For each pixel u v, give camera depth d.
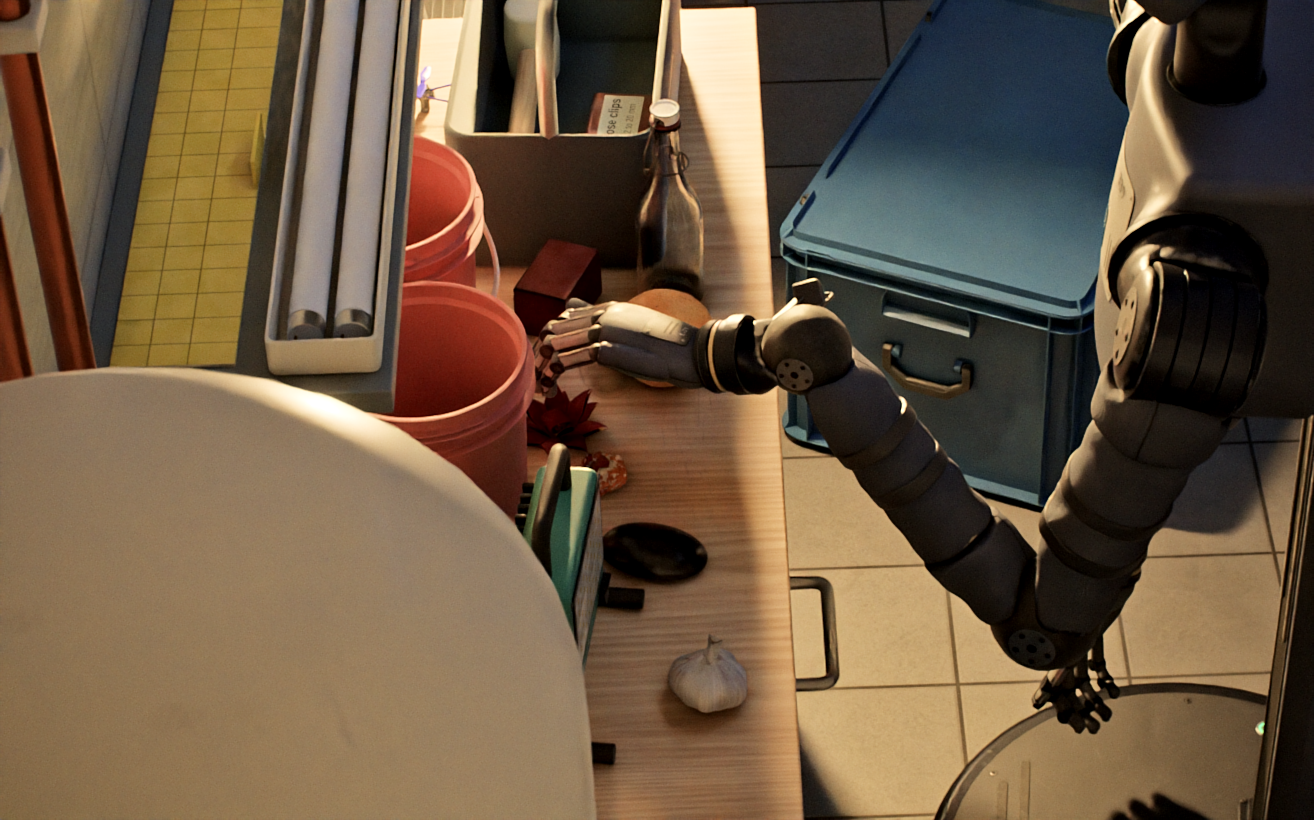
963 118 4.125
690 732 2.561
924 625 3.905
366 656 1.065
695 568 2.681
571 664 1.135
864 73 4.748
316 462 1.121
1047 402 3.934
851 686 3.834
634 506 2.757
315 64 2.451
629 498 2.764
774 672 2.607
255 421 1.138
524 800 1.076
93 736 1.028
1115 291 2.608
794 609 3.932
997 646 3.875
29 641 1.060
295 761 1.034
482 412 2.565
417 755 1.058
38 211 1.805
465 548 1.135
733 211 3.053
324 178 2.301
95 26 2.288
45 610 1.071
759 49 4.800
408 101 2.417
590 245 2.974
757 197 3.068
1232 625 3.888
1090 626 2.714
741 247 3.012
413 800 1.050
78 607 1.071
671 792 2.515
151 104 2.425
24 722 1.033
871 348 4.013
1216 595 3.927
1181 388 2.494
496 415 2.573
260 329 2.225
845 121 4.662
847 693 3.826
